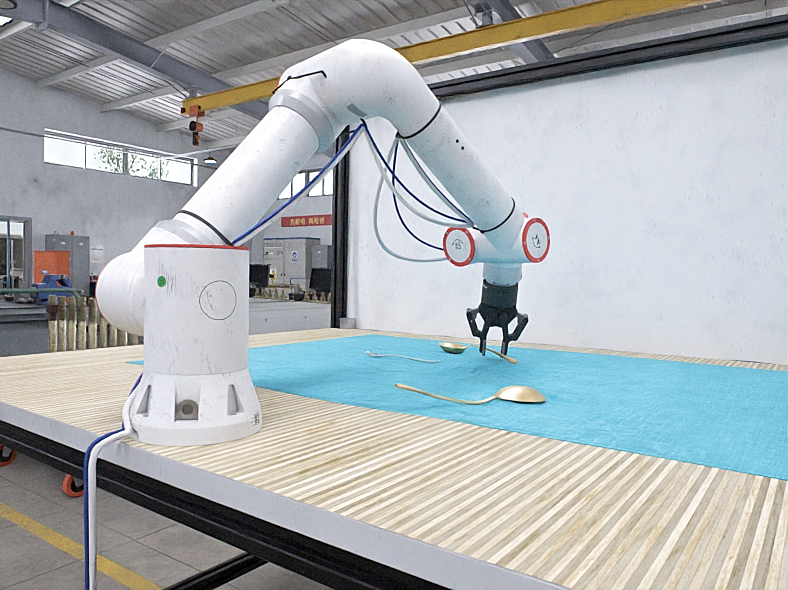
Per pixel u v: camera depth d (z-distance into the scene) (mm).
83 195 13726
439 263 1857
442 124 901
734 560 390
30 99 12700
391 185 955
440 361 1254
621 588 353
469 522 447
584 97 1580
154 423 633
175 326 641
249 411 678
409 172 1902
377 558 438
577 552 400
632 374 1148
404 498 494
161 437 629
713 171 1403
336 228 2037
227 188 829
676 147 1446
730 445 661
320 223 16422
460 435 693
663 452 632
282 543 524
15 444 820
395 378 1063
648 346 1486
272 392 924
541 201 1656
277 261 16568
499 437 687
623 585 357
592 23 6940
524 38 7430
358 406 837
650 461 603
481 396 876
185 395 642
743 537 425
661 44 1422
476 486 525
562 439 678
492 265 1224
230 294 664
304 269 16002
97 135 13948
